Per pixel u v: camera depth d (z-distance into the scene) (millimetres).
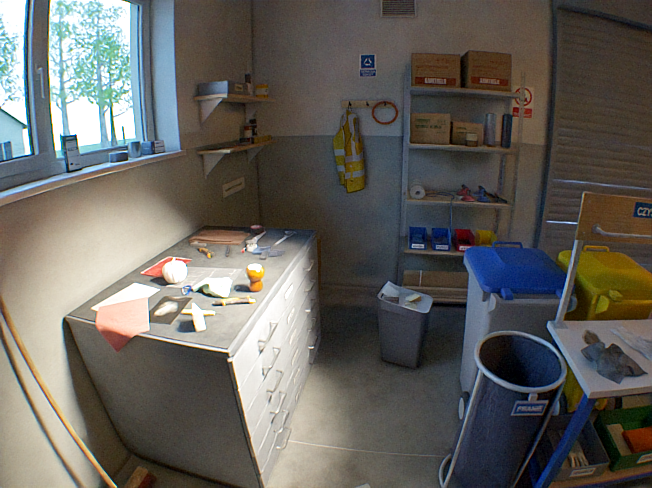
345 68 2759
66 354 1151
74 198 1207
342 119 2837
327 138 2984
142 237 1674
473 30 2482
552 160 2642
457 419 1794
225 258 1726
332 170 3073
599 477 1095
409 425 1778
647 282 1364
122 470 1363
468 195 2649
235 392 1093
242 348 1118
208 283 1347
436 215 3058
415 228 3016
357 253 3299
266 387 1348
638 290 1349
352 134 2874
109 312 1181
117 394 1249
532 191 2839
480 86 2334
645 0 1893
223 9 2220
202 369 1080
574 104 2493
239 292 1385
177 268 1412
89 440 1206
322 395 2022
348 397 2006
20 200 939
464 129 2531
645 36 2139
